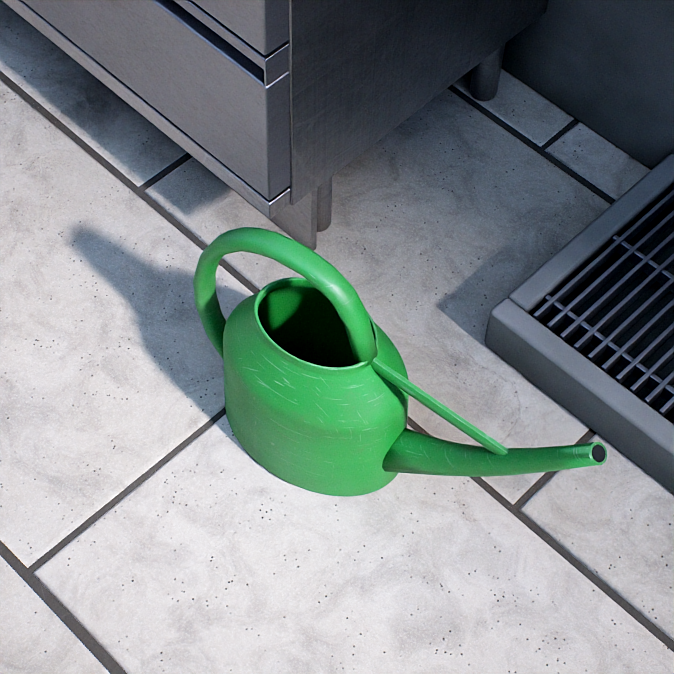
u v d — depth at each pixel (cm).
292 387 131.8
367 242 163.6
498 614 137.8
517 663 135.0
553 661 135.3
